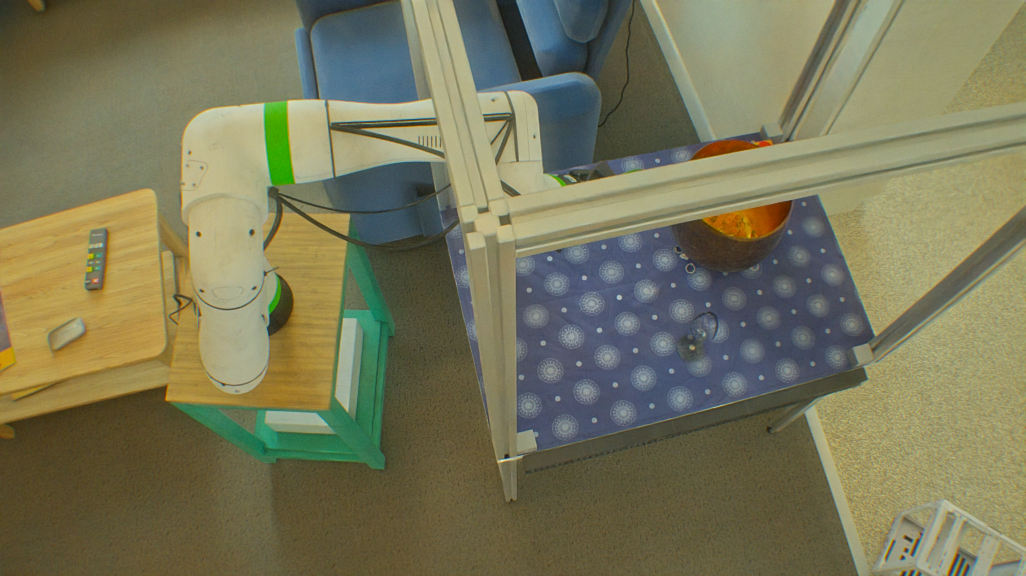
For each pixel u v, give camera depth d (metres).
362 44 2.242
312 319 1.664
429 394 2.357
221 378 1.355
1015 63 2.855
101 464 2.264
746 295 1.684
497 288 0.778
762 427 2.320
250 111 1.112
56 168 2.652
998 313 2.455
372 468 2.248
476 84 2.192
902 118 2.048
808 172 0.693
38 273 2.008
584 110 2.009
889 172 0.723
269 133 1.103
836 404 2.344
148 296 1.984
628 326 1.658
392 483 2.259
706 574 2.163
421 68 1.294
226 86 2.772
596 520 2.222
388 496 2.245
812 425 2.319
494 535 2.206
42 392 2.191
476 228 0.671
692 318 1.665
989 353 2.402
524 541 2.200
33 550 2.159
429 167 2.055
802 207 1.764
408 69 2.202
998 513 2.209
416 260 2.516
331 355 1.635
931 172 2.653
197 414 1.703
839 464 2.276
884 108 1.971
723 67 2.374
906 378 2.373
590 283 1.693
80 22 2.908
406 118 1.163
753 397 1.605
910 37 1.533
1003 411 2.329
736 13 2.178
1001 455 2.276
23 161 2.666
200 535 2.193
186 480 2.252
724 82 2.397
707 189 0.685
